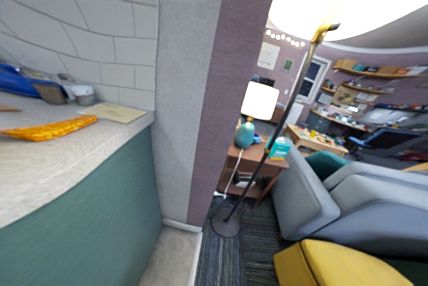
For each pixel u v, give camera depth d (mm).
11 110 240
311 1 388
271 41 2626
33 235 153
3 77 300
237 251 786
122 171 319
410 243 565
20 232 144
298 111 3142
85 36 291
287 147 795
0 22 314
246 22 249
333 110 3205
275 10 372
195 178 545
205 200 626
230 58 299
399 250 616
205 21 258
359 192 502
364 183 501
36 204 132
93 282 268
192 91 356
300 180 777
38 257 166
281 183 994
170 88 358
